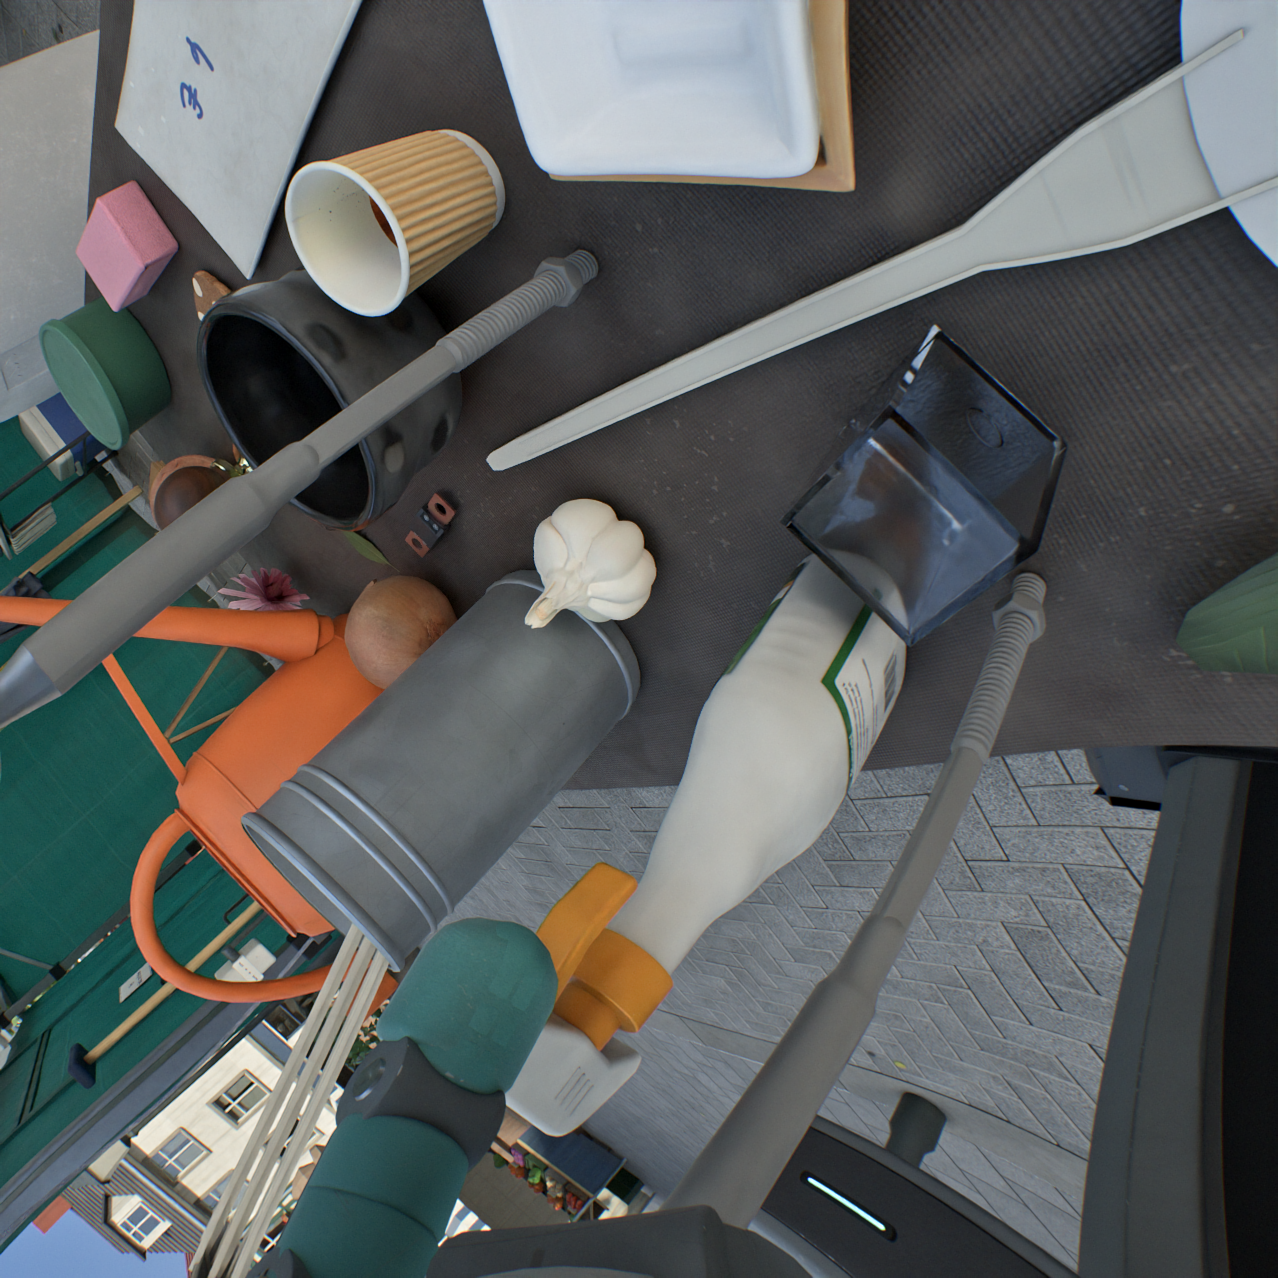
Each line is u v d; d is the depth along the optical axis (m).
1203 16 0.124
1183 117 0.131
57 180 0.843
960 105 0.155
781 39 0.136
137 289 0.517
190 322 0.544
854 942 0.161
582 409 0.326
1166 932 0.573
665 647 0.400
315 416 0.414
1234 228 0.139
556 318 0.312
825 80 0.146
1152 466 0.171
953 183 0.167
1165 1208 0.469
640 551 0.348
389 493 0.336
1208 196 0.134
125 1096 1.313
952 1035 1.820
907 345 0.208
